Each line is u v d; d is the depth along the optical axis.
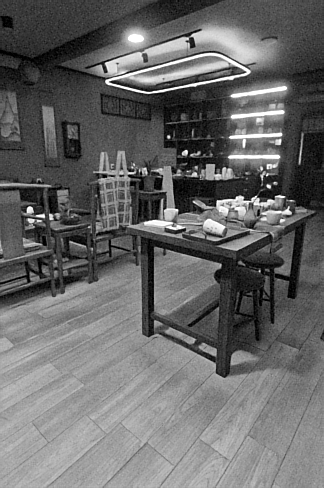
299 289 2.624
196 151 7.296
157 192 3.244
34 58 4.745
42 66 4.775
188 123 6.983
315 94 5.404
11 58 4.548
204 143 6.953
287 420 1.301
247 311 2.238
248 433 1.240
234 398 1.420
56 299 2.422
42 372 1.590
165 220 1.921
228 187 4.620
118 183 2.752
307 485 1.041
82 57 4.729
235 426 1.270
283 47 4.276
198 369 1.616
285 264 3.256
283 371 1.602
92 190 2.564
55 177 5.438
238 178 4.833
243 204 2.315
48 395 1.435
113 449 1.168
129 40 4.051
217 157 6.797
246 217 1.682
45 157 5.217
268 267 1.955
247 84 6.191
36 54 4.601
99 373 1.584
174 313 2.205
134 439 1.210
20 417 1.312
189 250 1.567
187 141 7.415
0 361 1.676
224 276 1.431
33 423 1.283
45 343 1.842
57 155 5.384
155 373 1.584
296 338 1.900
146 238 1.741
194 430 1.251
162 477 1.066
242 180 4.958
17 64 4.531
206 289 2.618
